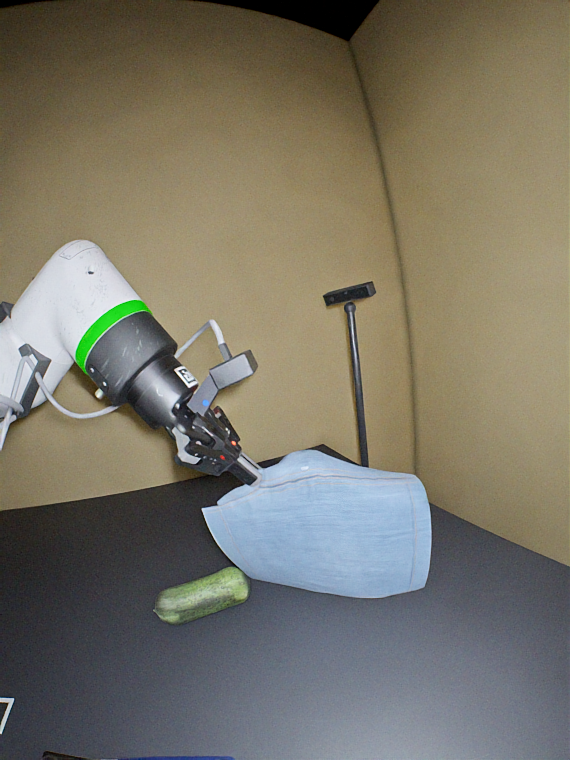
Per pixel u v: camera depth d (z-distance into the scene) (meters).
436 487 1.119
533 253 0.603
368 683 0.159
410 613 0.244
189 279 0.731
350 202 0.988
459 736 0.084
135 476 0.671
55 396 0.542
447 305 0.943
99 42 0.351
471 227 0.769
